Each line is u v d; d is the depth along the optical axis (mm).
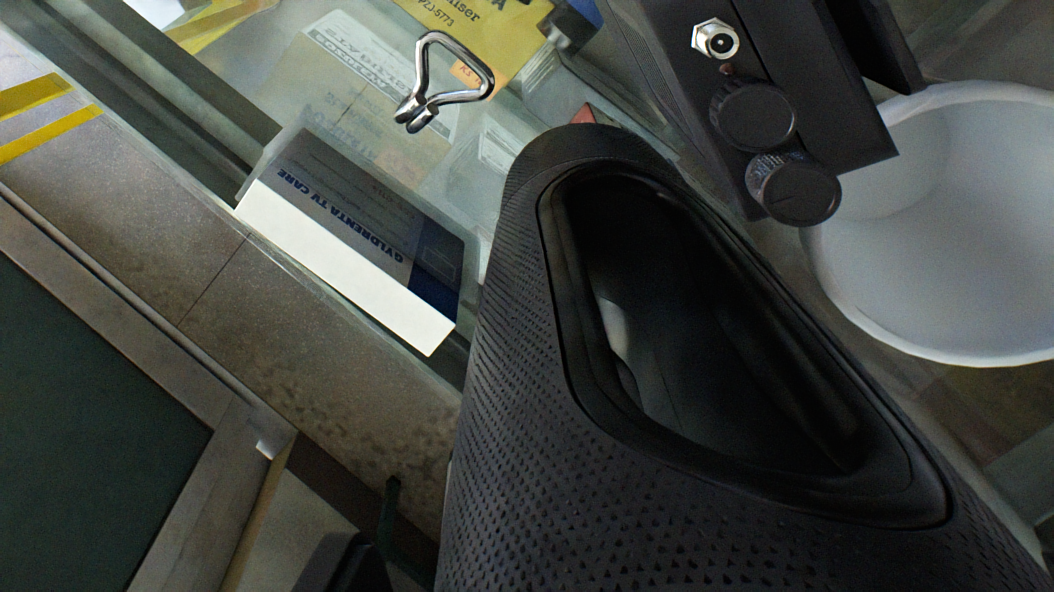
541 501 83
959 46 456
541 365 108
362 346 1342
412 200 1257
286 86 1274
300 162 234
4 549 969
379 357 1337
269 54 1270
